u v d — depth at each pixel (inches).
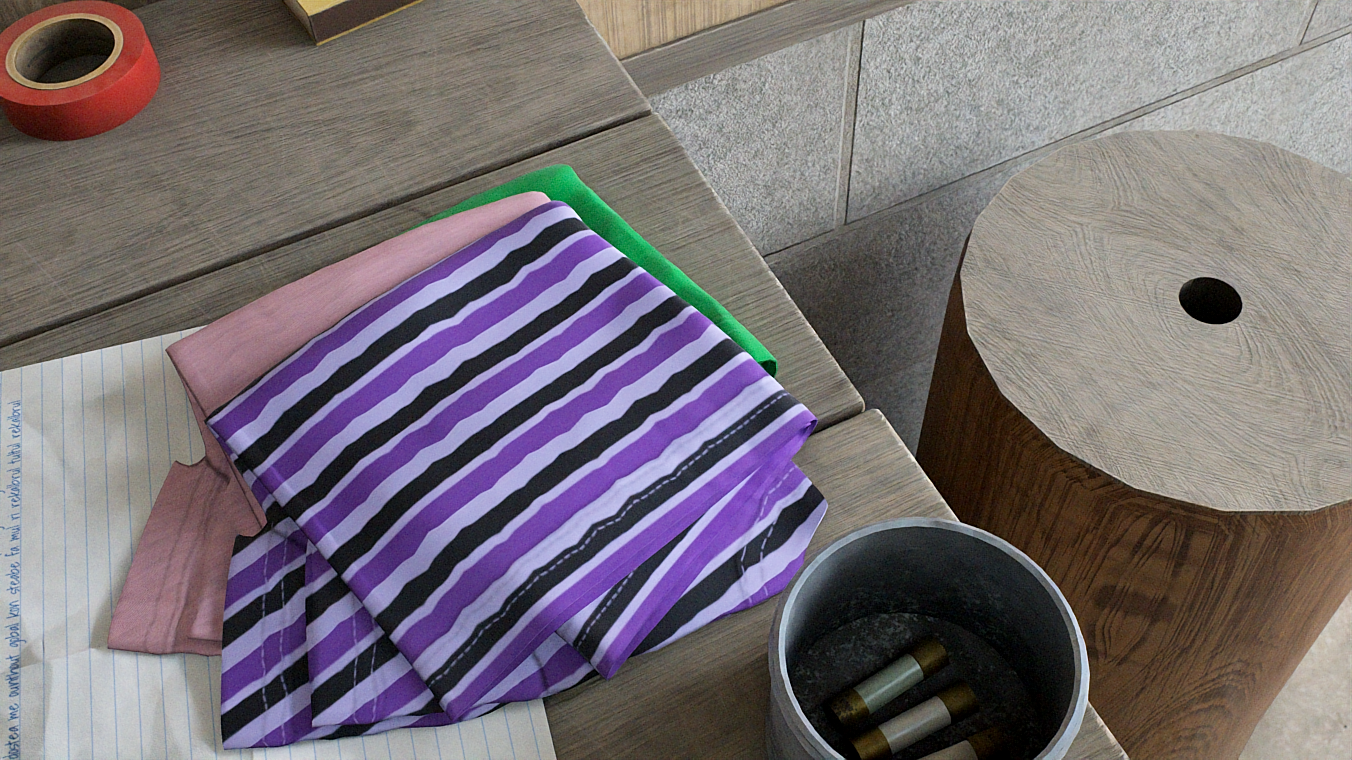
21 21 22.92
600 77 22.83
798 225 37.63
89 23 22.95
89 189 21.62
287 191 21.48
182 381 19.06
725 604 16.88
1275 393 32.14
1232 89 42.55
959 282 34.62
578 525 16.79
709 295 19.55
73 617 17.14
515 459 17.17
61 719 16.35
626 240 20.10
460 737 16.08
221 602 16.91
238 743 16.03
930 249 41.41
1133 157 36.77
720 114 33.10
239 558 17.11
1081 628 35.58
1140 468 31.04
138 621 16.94
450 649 16.28
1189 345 33.03
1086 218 35.53
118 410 19.00
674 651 16.72
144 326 19.97
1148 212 35.59
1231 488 30.66
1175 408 31.97
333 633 16.45
